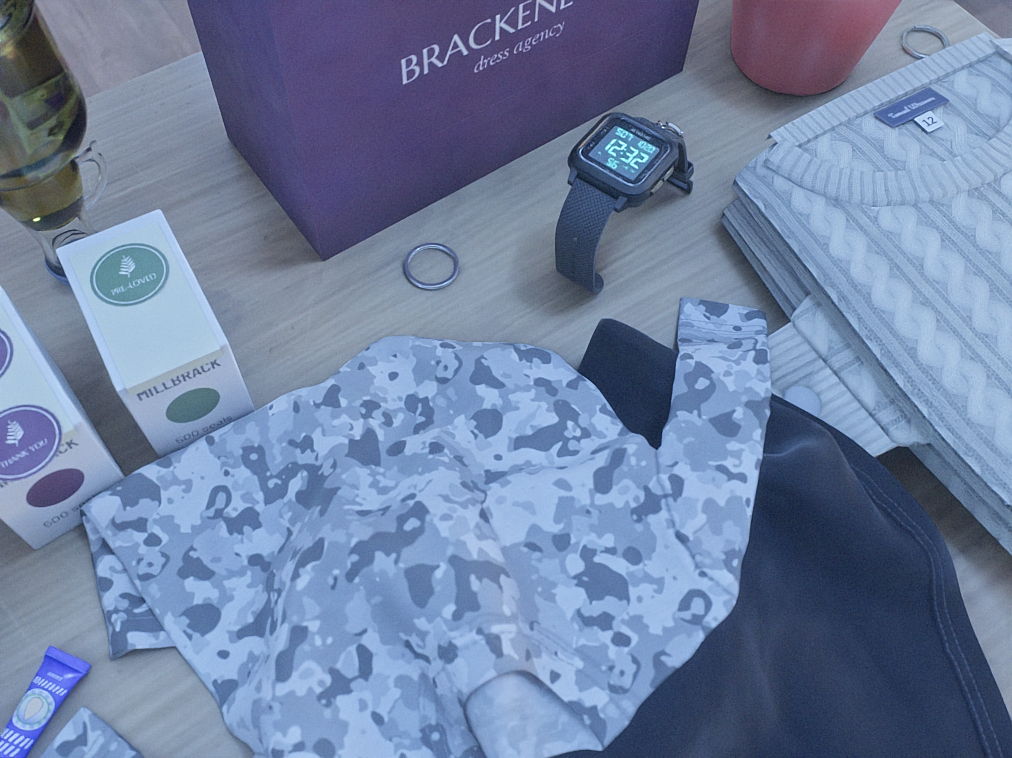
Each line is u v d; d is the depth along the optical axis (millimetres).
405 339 501
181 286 448
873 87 559
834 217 510
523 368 493
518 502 445
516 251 556
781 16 564
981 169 522
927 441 469
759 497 444
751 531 448
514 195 576
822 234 505
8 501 423
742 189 540
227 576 452
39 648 442
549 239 561
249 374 513
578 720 407
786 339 497
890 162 527
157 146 588
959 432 453
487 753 397
